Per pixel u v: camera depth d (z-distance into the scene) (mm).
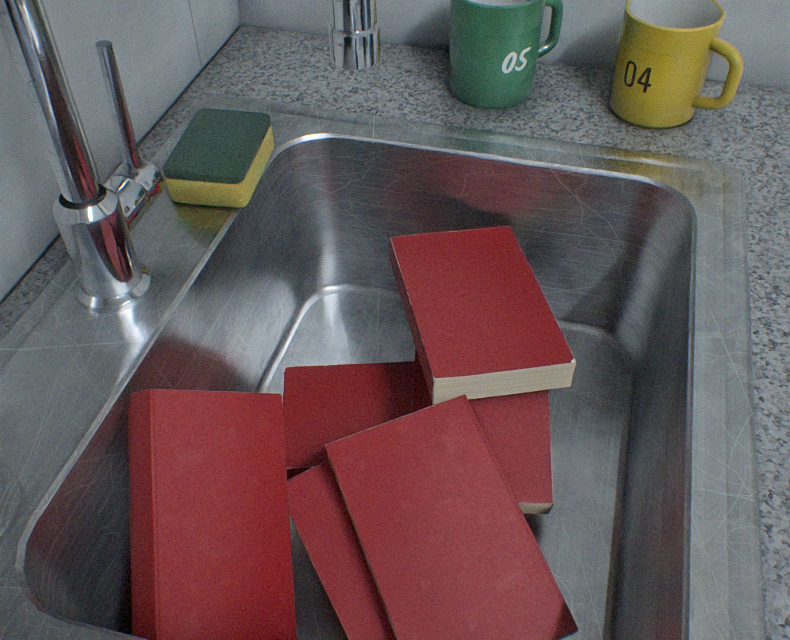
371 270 835
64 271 614
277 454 597
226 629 536
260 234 718
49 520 483
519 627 537
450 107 779
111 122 692
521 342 639
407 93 798
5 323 582
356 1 392
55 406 526
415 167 744
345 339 803
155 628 501
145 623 507
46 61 471
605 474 692
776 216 660
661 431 587
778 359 554
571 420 732
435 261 711
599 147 724
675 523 487
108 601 557
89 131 664
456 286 687
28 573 458
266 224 727
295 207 774
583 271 770
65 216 536
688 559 450
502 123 759
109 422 529
